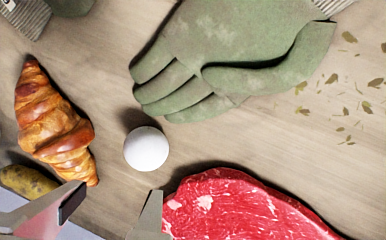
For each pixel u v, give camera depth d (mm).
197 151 270
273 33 180
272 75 187
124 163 317
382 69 179
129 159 246
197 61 207
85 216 414
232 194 259
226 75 197
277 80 188
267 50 187
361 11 166
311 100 205
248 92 199
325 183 240
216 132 250
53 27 248
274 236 272
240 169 264
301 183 249
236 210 271
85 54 253
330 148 221
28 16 242
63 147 261
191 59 208
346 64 184
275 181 258
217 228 294
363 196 234
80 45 249
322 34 171
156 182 316
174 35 204
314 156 230
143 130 249
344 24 173
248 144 245
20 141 269
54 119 263
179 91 228
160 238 109
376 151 210
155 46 214
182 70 216
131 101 264
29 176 360
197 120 241
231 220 280
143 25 218
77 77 271
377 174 219
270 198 248
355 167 223
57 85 286
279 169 249
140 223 126
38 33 252
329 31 170
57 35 252
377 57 176
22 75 265
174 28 202
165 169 299
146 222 128
